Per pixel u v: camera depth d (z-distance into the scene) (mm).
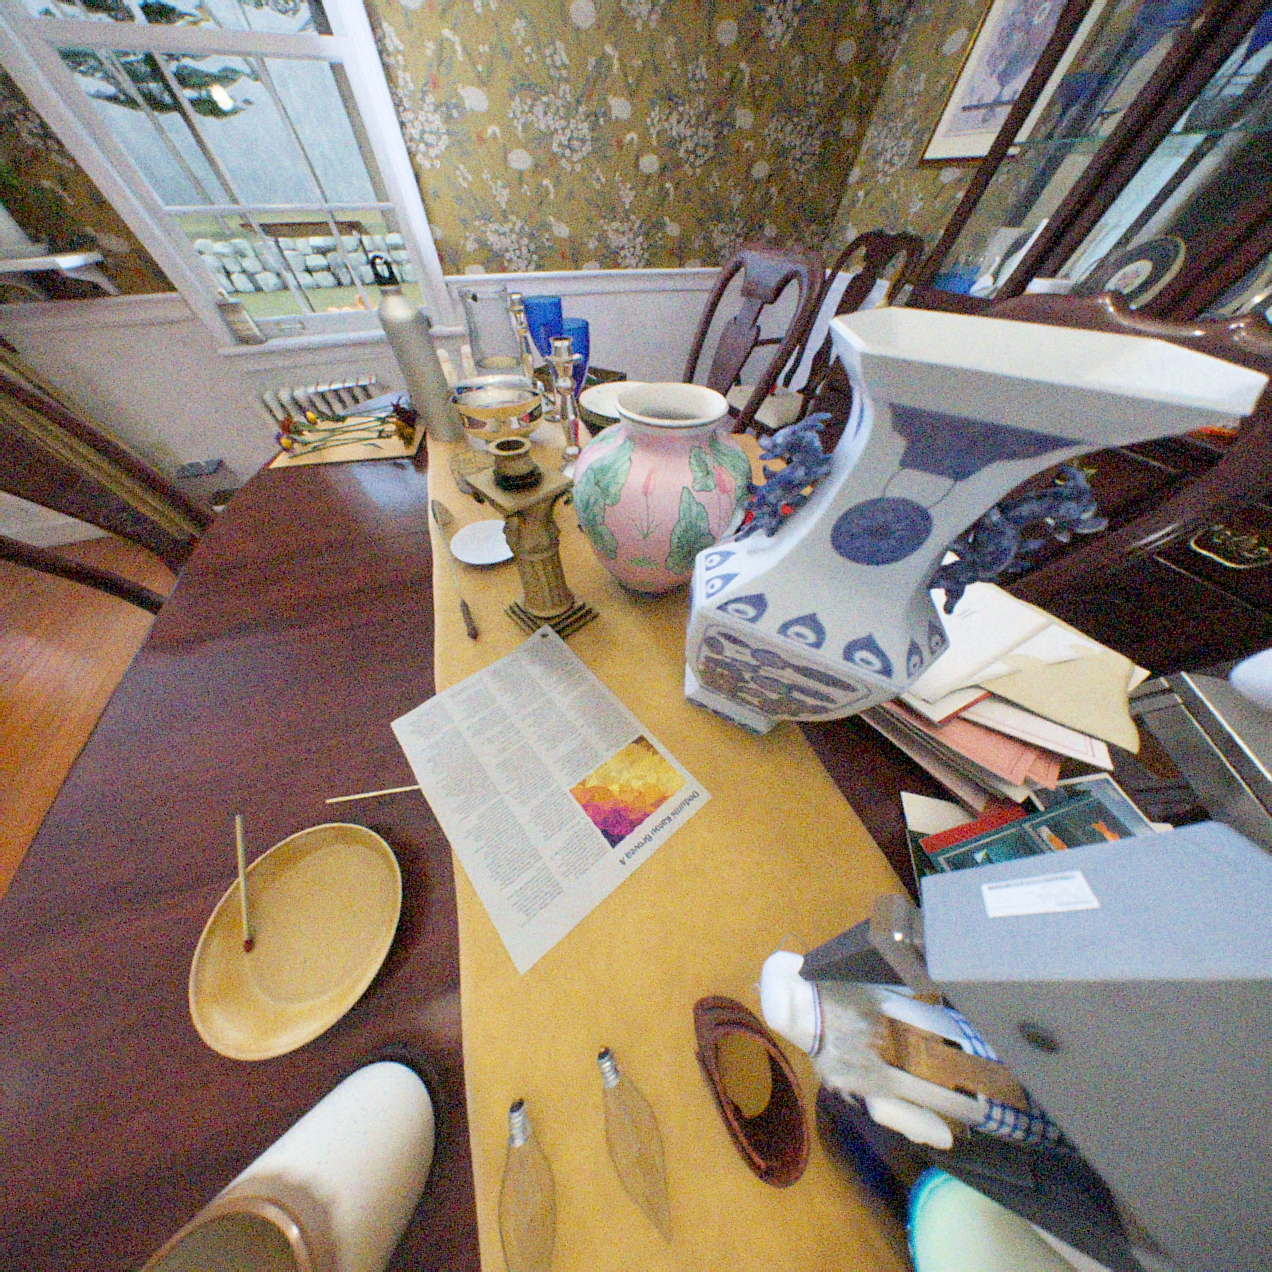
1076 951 74
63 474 518
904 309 129
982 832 271
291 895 254
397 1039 213
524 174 1183
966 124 1086
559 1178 180
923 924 108
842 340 109
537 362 1684
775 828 288
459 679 369
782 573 181
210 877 263
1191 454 642
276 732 335
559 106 1087
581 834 284
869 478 133
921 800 298
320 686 367
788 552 173
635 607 435
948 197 1189
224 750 323
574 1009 222
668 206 1359
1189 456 656
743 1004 224
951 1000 88
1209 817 676
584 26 982
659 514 282
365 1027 216
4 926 241
